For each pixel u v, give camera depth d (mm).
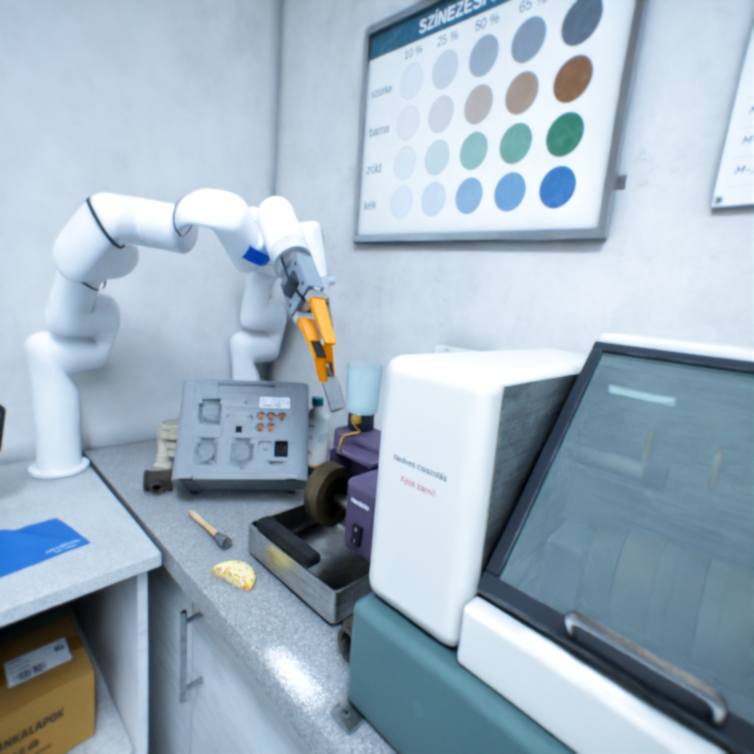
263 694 688
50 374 1029
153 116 1237
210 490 1082
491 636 418
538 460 517
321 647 637
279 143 1519
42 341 1015
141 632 852
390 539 504
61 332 1004
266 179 1526
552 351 752
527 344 946
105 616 1012
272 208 806
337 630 673
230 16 1346
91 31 1110
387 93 1152
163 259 1321
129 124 1198
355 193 1246
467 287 1039
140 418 1352
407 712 477
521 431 472
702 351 534
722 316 712
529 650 393
